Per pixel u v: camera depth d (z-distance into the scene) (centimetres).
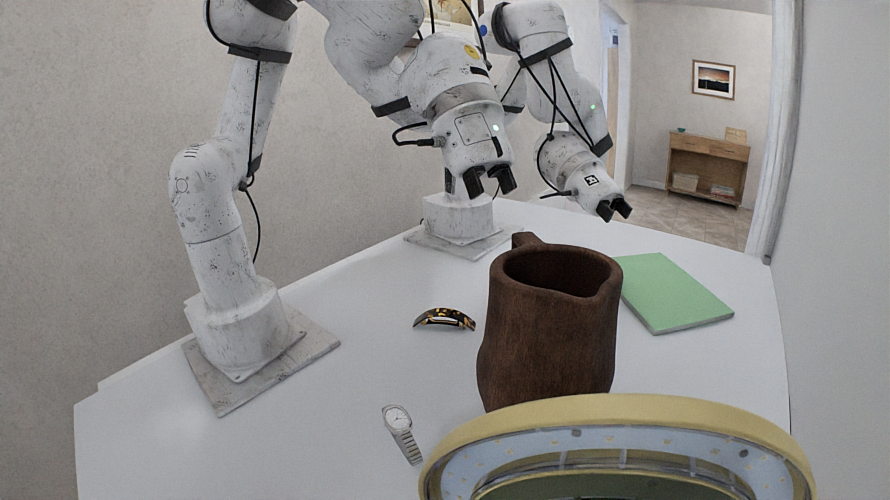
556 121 51.1
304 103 84.9
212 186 34.4
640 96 394.1
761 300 49.0
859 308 19.0
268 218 86.0
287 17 33.1
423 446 33.0
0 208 33.3
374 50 32.2
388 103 36.4
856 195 22.3
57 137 40.1
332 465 30.8
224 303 39.4
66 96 39.1
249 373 40.6
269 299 43.2
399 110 36.8
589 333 24.1
